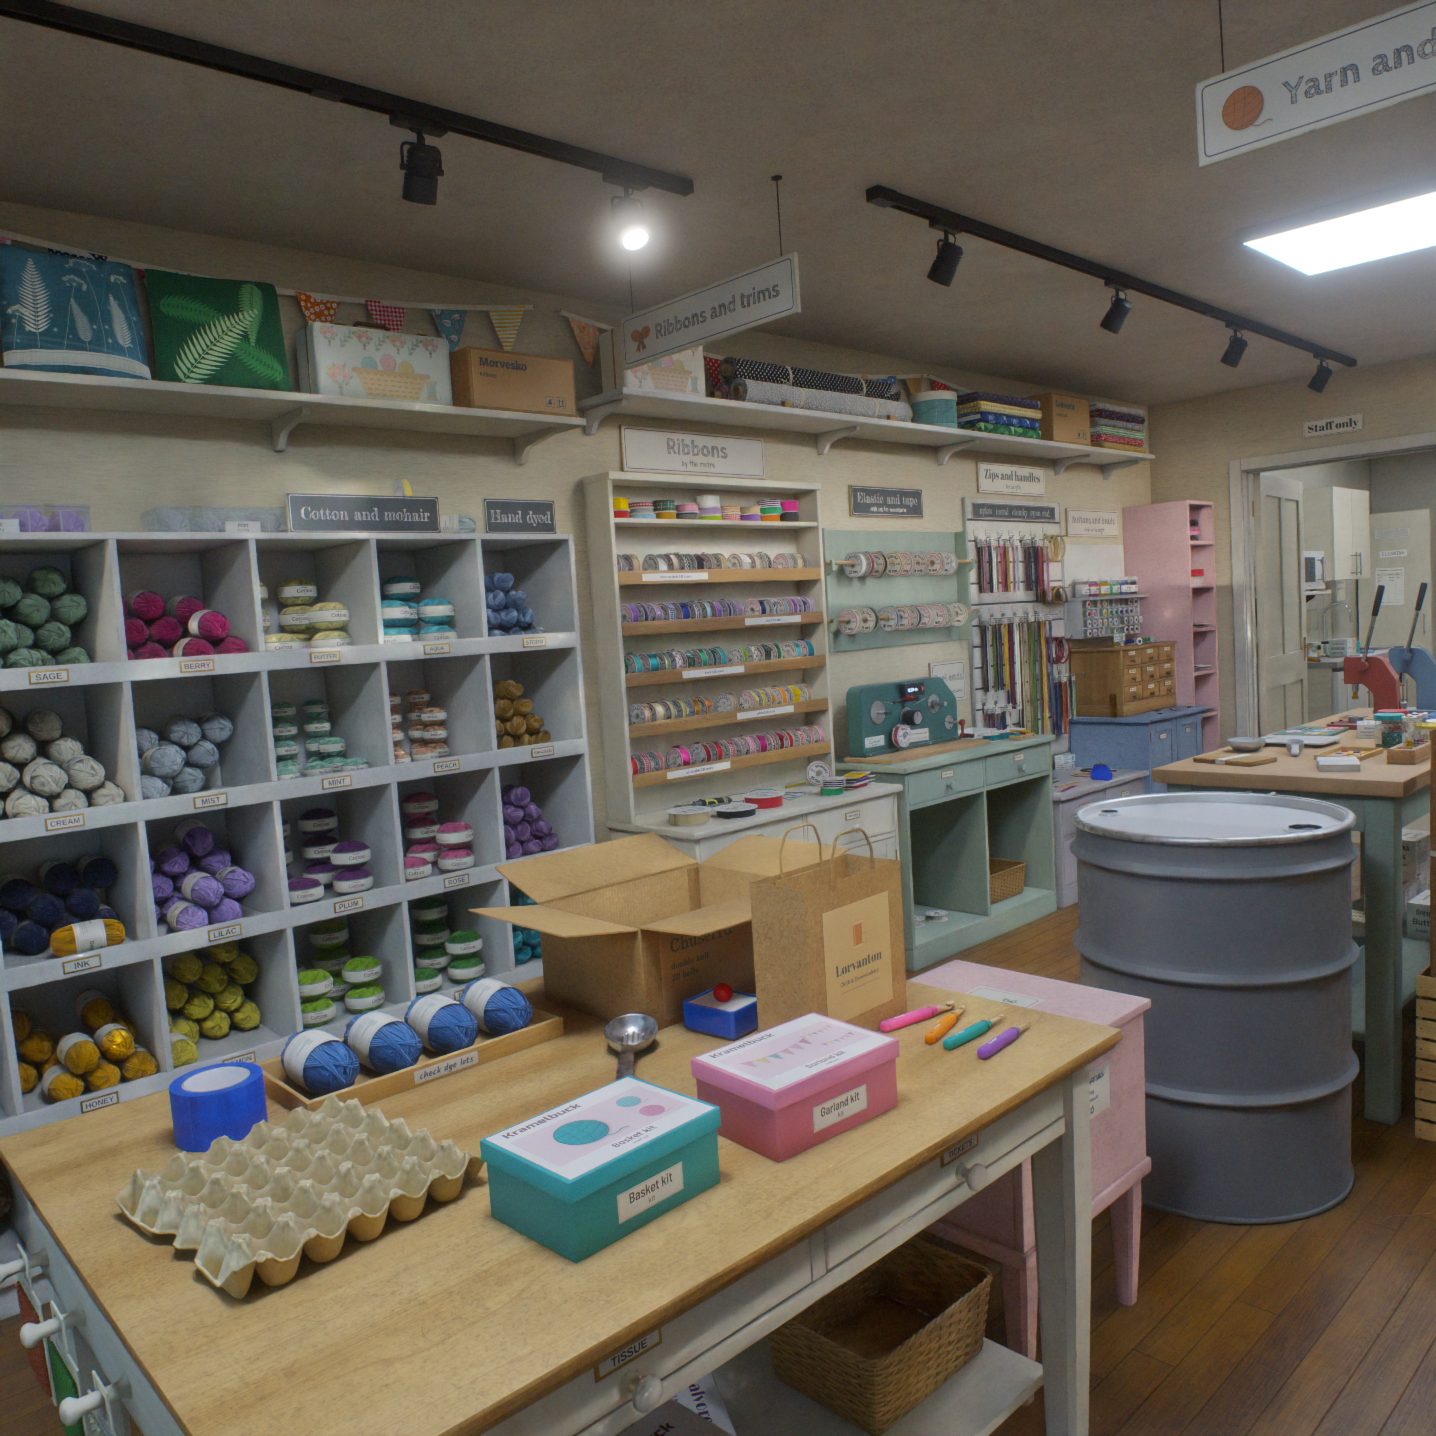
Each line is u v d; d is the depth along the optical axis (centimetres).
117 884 268.1
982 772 462.5
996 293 397.5
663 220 305.9
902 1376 155.3
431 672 333.2
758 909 157.3
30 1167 133.6
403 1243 112.5
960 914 474.5
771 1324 114.7
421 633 309.3
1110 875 254.0
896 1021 162.9
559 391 337.8
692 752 406.2
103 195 260.8
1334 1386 189.2
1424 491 902.2
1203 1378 194.4
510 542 326.3
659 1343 104.1
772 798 387.0
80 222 270.4
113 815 245.9
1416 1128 273.8
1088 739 587.6
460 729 324.2
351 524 285.4
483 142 249.2
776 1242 109.7
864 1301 183.2
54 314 253.1
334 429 316.7
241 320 282.8
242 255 297.7
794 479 446.6
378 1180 117.4
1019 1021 163.1
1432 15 168.7
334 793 317.9
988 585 537.7
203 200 269.0
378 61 210.2
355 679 300.9
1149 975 245.9
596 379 379.3
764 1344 176.3
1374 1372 191.7
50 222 265.8
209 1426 86.2
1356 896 493.8
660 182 271.9
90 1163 134.1
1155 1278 225.3
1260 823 261.0
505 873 193.2
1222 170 290.8
